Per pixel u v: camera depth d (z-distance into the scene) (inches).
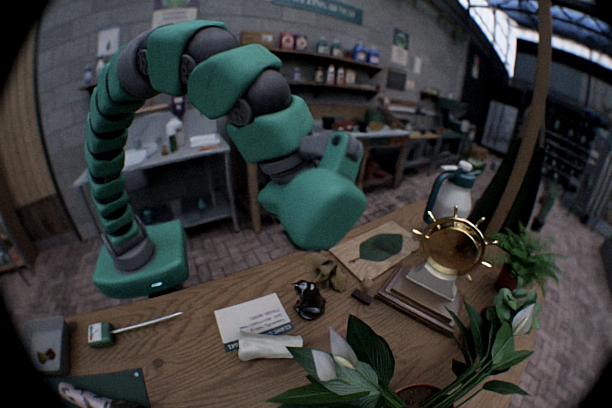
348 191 6.00
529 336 11.62
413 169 152.34
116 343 9.49
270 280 19.25
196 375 9.99
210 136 70.81
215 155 83.22
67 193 46.18
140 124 58.43
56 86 28.77
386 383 6.60
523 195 23.47
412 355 12.86
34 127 26.85
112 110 8.65
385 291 17.77
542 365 25.87
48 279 32.23
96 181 12.62
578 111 127.99
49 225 41.74
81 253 49.95
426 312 15.47
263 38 63.60
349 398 5.77
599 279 43.76
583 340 23.93
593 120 104.16
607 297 31.78
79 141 44.33
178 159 53.60
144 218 60.74
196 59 5.81
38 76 20.37
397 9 94.43
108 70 7.28
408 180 135.72
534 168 21.27
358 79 105.80
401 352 13.20
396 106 132.37
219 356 11.84
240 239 75.20
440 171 159.23
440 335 14.19
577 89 177.35
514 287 15.41
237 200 95.32
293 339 12.78
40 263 34.77
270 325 15.01
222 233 76.86
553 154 168.48
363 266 21.36
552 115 165.83
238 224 82.82
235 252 69.08
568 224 96.00
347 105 108.13
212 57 5.63
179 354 11.03
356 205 6.50
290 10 68.86
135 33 41.46
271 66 7.02
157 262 21.58
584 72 147.56
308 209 5.87
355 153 6.80
